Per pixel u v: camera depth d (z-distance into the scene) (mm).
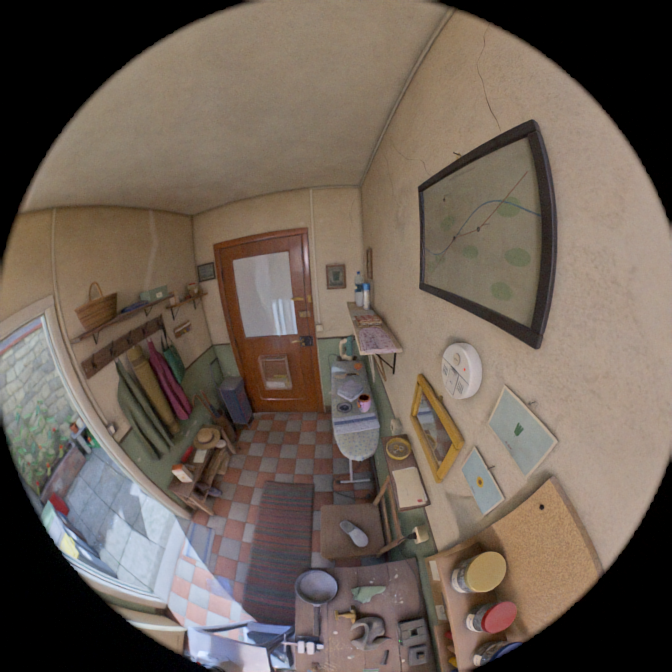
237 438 2088
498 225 233
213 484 1446
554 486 108
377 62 176
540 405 184
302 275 1859
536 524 104
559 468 118
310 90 326
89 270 463
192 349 1705
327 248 1763
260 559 844
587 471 69
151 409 952
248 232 1642
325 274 1865
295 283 1887
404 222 689
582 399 109
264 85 252
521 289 217
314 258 1788
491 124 134
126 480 1030
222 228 1592
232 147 619
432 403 540
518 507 157
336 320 2060
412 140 427
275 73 203
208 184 957
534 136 72
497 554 131
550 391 168
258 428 2274
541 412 180
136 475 673
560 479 108
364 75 248
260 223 1617
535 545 81
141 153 290
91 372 515
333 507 1038
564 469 108
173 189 796
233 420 2179
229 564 728
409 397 805
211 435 1522
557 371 158
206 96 200
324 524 919
